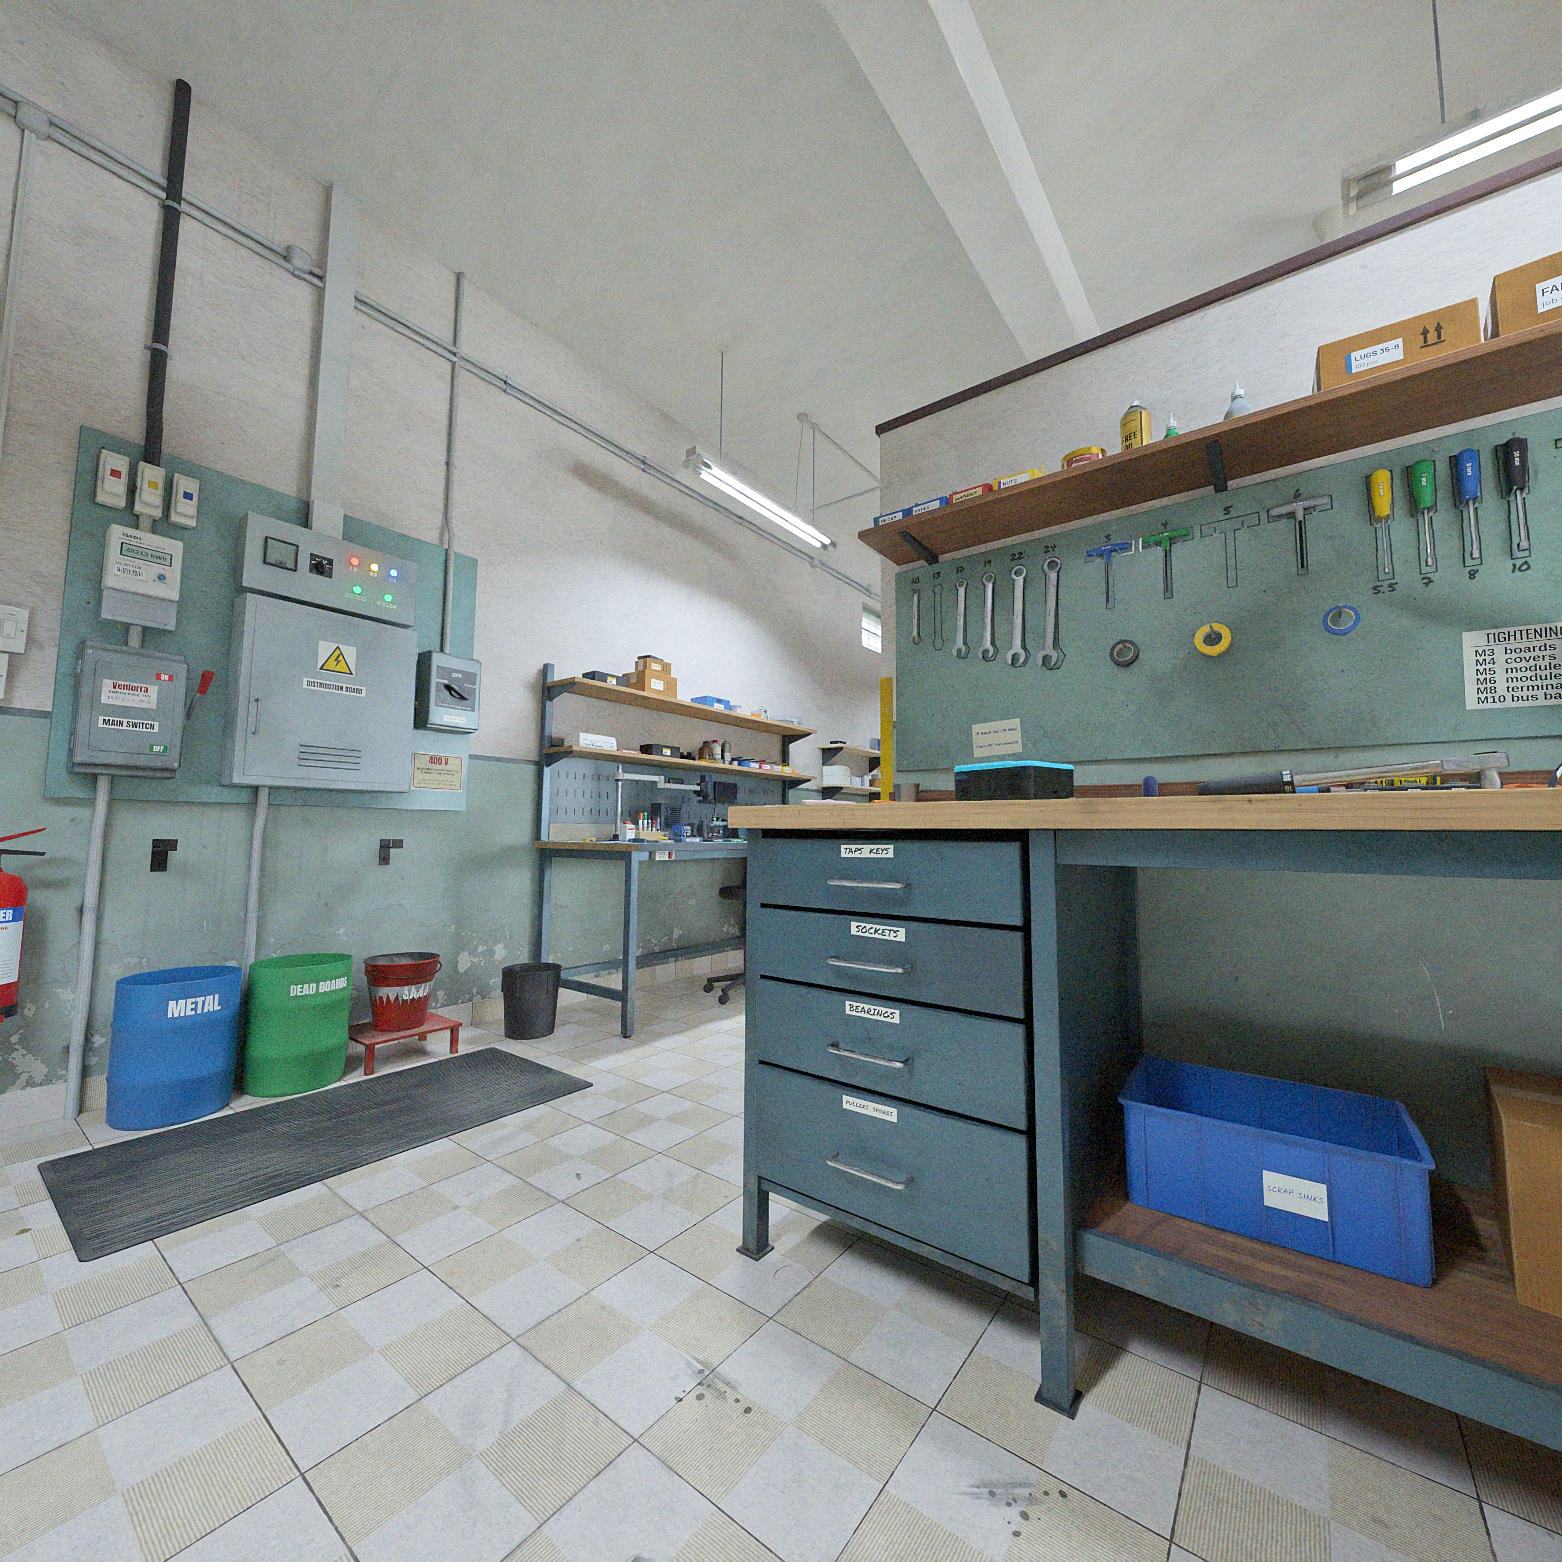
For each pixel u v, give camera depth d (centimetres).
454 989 292.1
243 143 245.3
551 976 282.8
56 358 205.2
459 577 298.6
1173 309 164.9
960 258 297.1
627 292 317.4
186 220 231.4
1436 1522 84.5
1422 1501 87.2
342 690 247.6
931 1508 85.7
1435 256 137.3
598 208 274.8
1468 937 127.4
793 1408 100.4
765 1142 136.0
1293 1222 102.6
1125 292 314.8
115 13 210.5
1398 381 121.6
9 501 196.4
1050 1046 105.1
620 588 374.7
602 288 315.2
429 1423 97.3
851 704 564.5
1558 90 166.1
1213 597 154.8
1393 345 124.8
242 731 223.7
